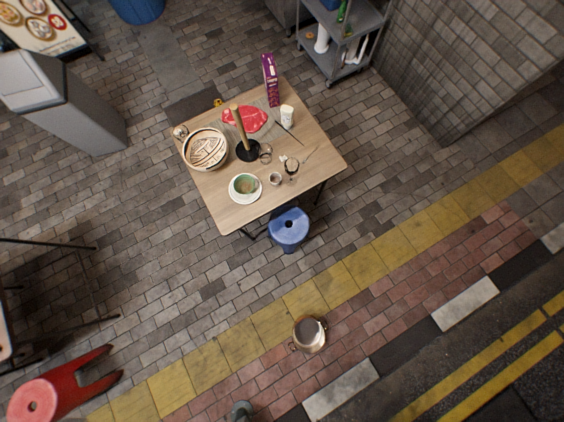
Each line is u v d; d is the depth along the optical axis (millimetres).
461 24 1438
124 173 2003
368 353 1619
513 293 1704
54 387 1199
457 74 1608
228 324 1681
